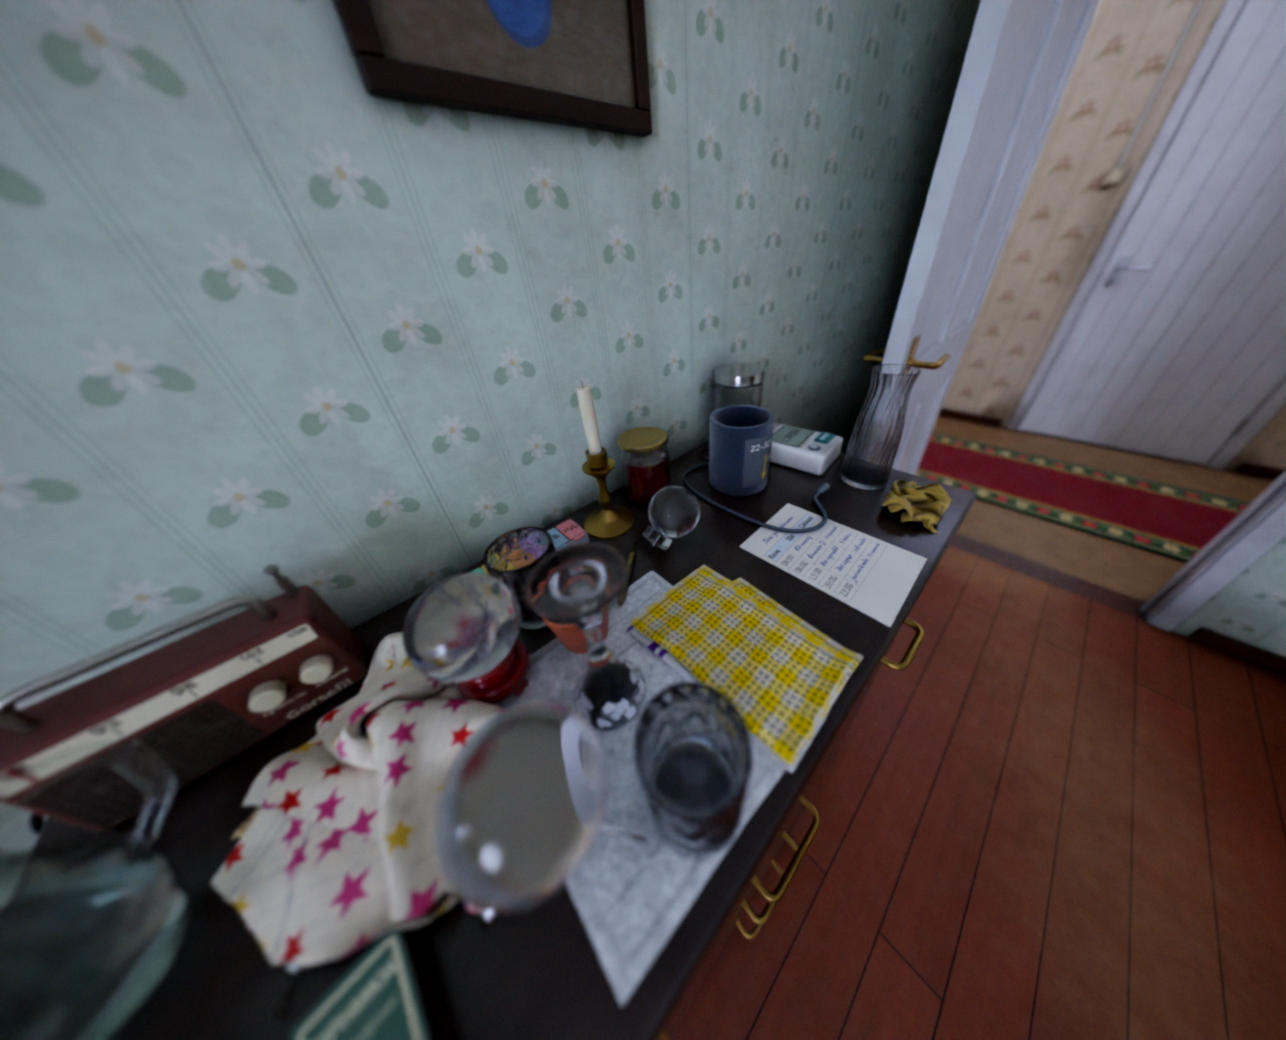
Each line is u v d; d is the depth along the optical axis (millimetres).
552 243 474
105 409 293
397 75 320
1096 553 1614
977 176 751
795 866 463
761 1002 720
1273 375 1824
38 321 261
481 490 534
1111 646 1261
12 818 342
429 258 395
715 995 731
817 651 379
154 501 328
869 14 710
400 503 467
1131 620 1336
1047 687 1166
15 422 269
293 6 283
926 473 2244
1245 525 1095
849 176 865
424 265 395
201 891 271
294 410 368
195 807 316
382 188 352
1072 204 2046
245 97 283
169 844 296
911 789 979
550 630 442
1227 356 1895
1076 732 1058
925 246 693
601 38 419
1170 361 2030
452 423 473
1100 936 755
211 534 361
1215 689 1124
